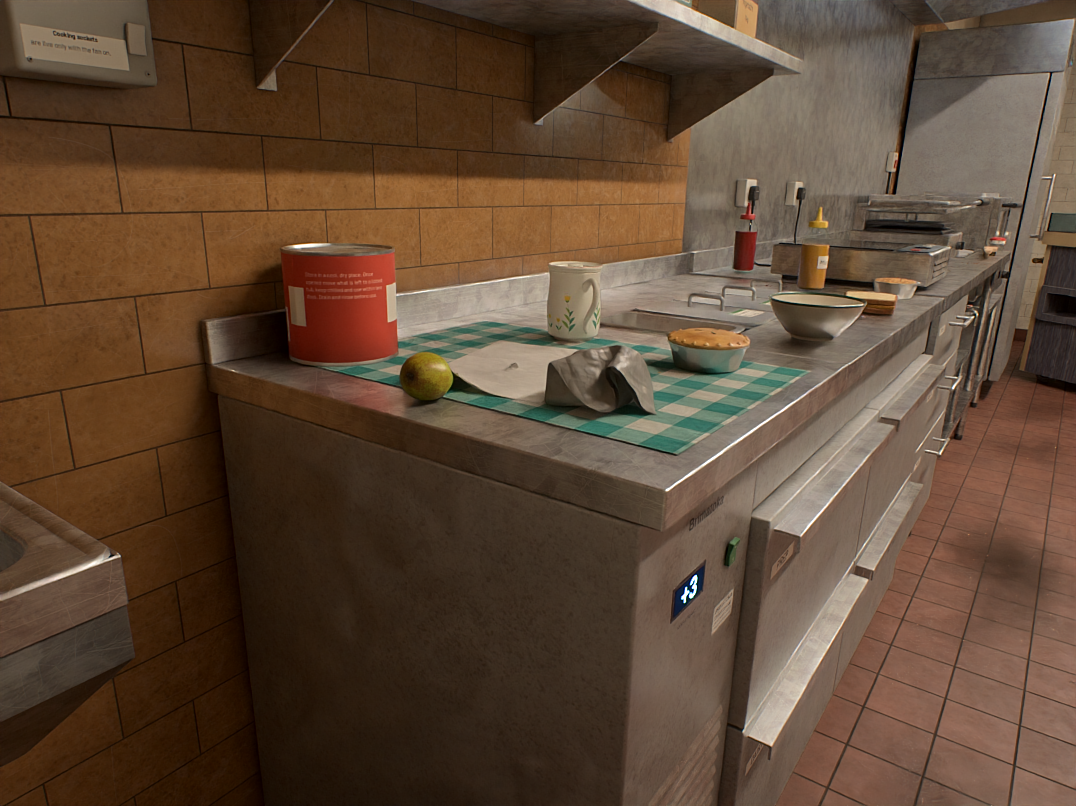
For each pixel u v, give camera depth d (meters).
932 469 2.392
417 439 0.783
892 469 1.626
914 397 1.512
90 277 0.865
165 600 1.022
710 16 1.493
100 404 0.902
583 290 1.148
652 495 0.624
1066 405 4.175
